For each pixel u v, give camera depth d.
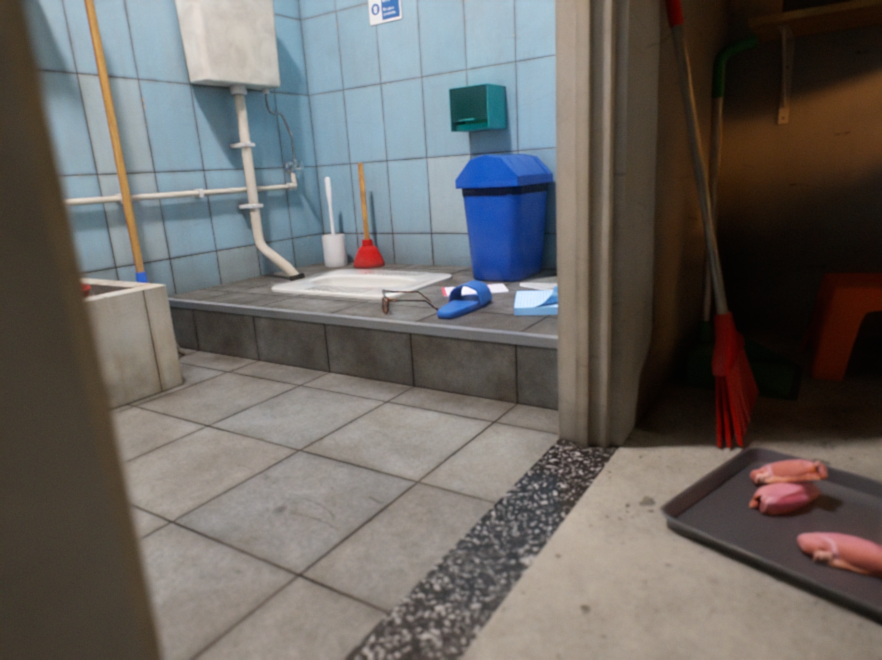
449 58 2.277
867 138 1.671
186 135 2.202
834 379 1.475
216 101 2.293
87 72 1.900
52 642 0.317
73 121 1.879
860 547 0.806
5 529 0.293
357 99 2.546
